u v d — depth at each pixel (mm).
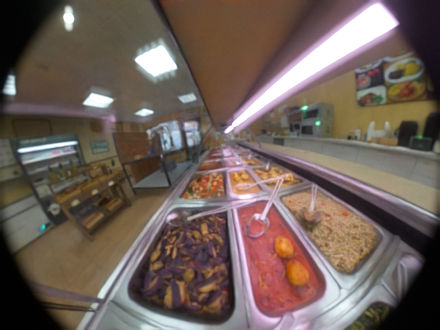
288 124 2304
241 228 227
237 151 1279
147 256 136
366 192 98
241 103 406
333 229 108
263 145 1176
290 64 90
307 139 1265
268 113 3366
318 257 80
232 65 143
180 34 62
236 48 96
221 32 64
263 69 150
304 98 1473
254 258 139
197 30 59
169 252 152
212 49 96
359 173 155
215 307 57
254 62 130
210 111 530
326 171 262
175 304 54
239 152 1289
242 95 311
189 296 73
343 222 98
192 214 321
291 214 207
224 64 139
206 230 217
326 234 111
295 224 173
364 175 134
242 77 190
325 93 929
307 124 1207
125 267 115
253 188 421
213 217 275
